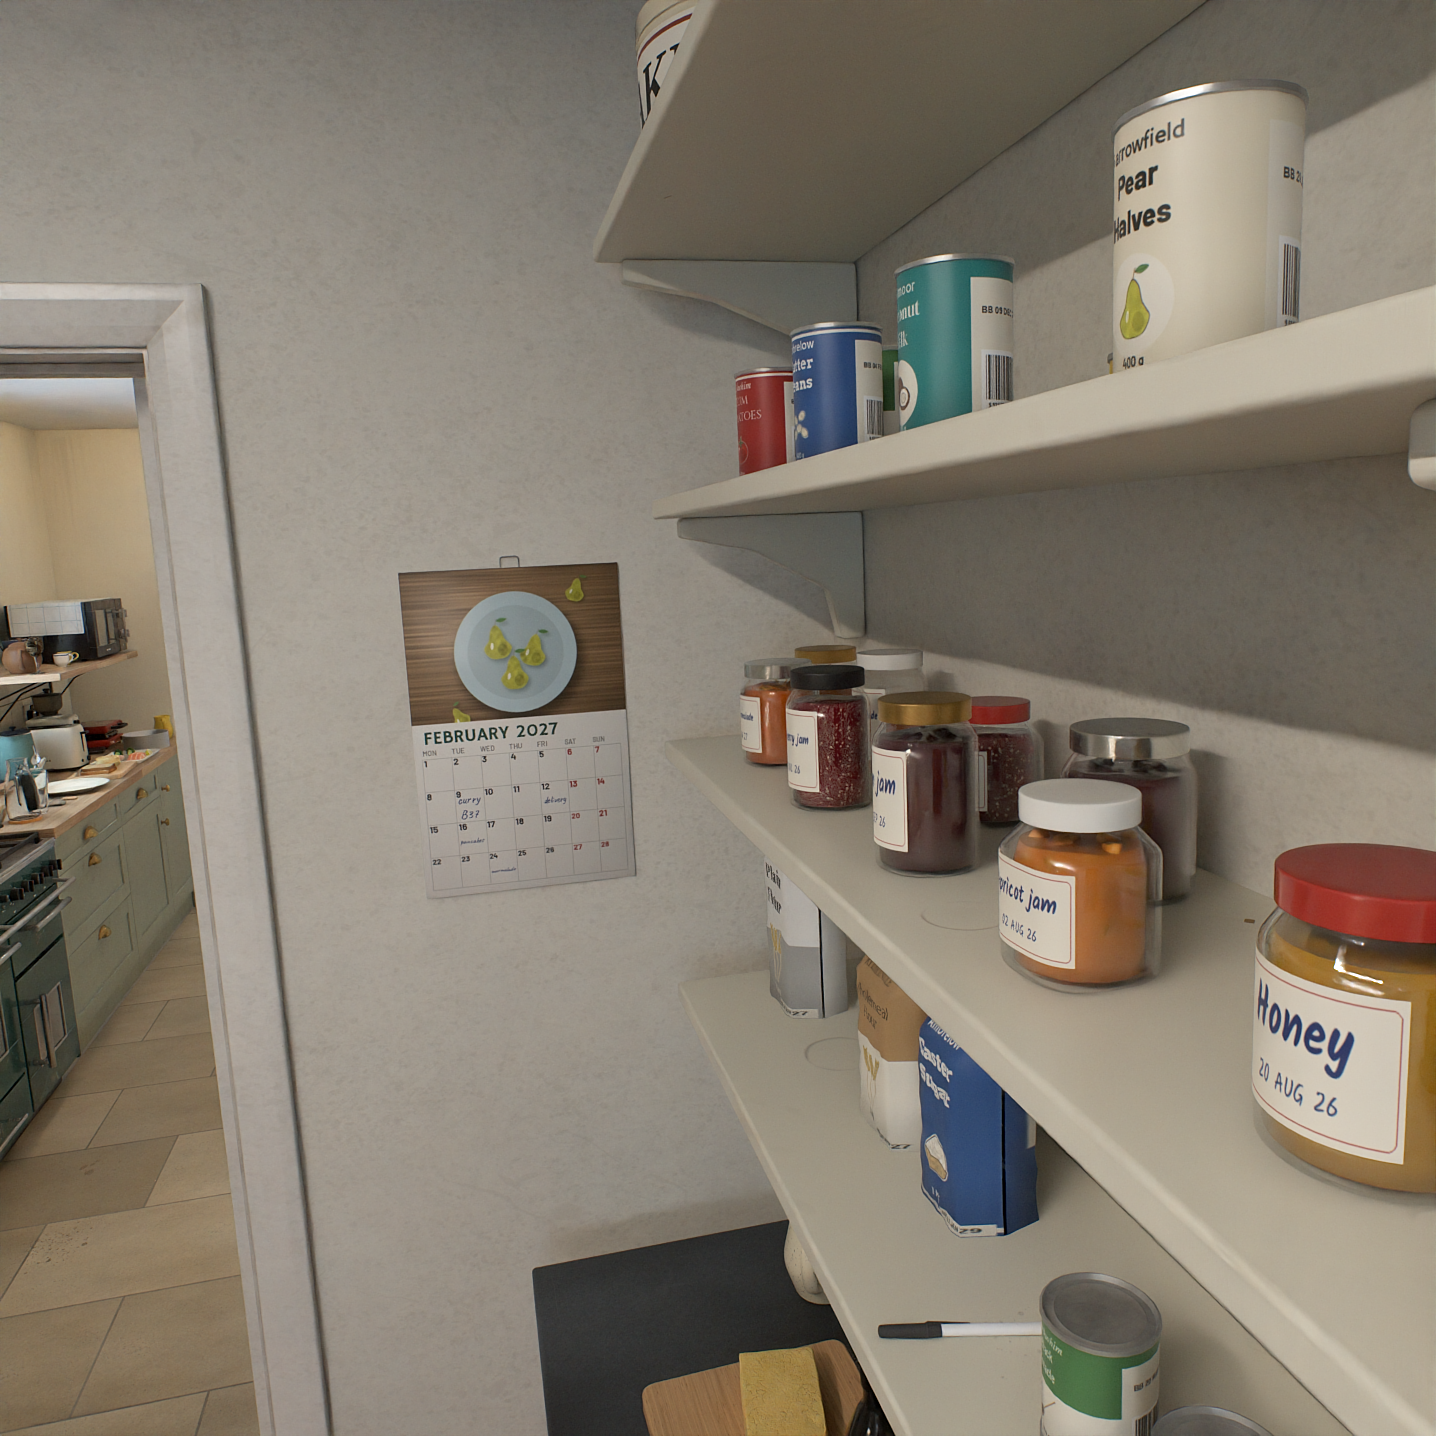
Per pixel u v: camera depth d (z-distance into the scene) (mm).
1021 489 832
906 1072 945
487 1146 1424
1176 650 749
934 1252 819
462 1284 1441
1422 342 253
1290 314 430
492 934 1388
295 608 1282
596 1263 1354
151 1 1167
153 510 1366
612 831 1402
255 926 1301
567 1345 1217
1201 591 719
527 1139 1435
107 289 1177
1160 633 765
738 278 1229
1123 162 442
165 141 1188
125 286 1180
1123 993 544
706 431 1367
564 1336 1231
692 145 867
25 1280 2790
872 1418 906
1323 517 613
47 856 3681
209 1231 2961
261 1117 1334
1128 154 438
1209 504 705
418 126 1244
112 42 1164
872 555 1286
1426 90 529
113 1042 4170
